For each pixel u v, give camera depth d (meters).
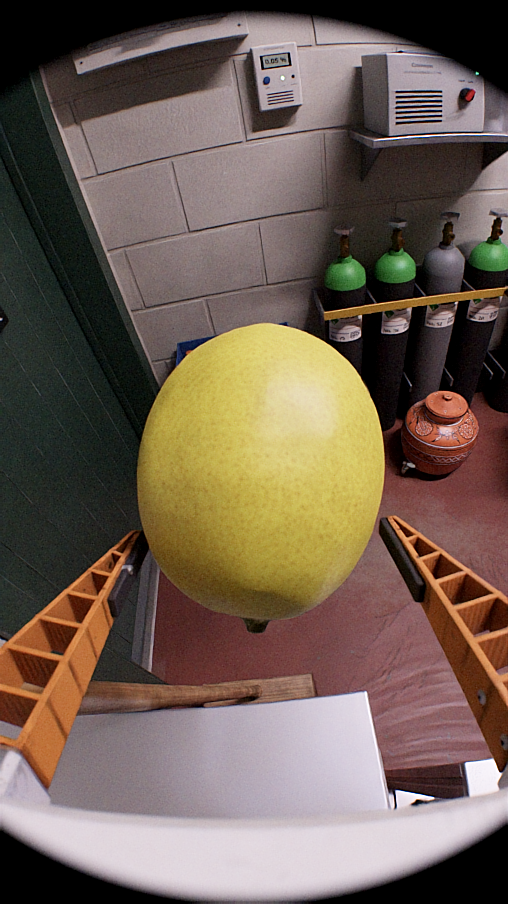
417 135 0.847
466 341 1.406
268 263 1.301
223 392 0.094
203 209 1.160
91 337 1.269
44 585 0.860
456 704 1.002
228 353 0.101
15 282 0.901
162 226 1.190
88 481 1.150
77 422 1.136
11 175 0.890
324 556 0.092
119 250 1.236
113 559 0.111
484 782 0.319
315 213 1.188
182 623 1.295
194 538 0.091
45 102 0.815
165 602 1.354
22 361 0.901
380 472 0.108
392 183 1.124
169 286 1.339
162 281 1.324
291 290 1.378
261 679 1.039
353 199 1.158
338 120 0.991
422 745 0.953
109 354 1.335
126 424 1.519
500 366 1.511
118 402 1.471
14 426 0.842
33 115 0.801
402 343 1.389
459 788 0.343
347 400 0.098
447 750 0.932
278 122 0.992
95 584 0.103
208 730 0.322
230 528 0.087
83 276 1.127
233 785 0.291
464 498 1.433
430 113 0.806
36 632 0.083
